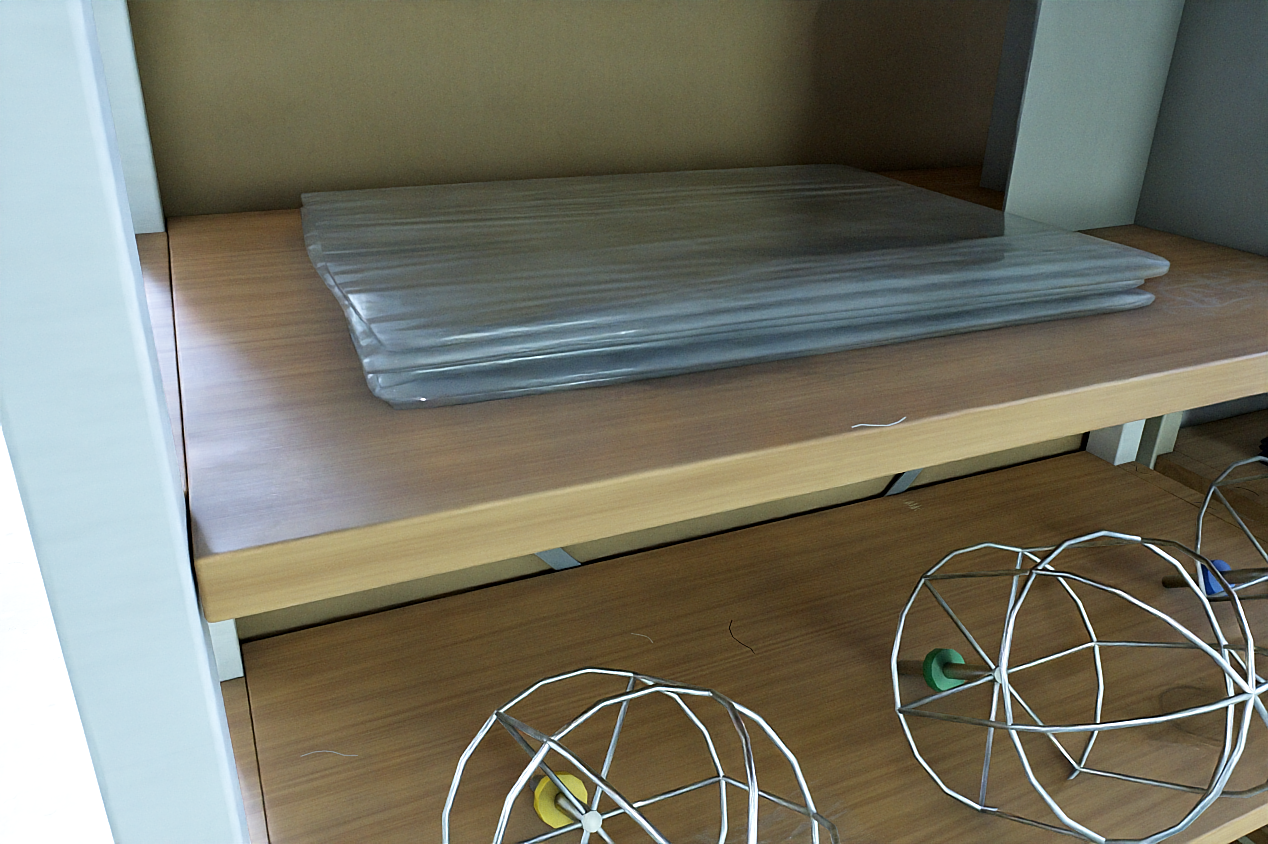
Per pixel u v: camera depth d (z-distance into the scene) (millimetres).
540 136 722
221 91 621
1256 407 1272
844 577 872
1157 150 655
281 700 704
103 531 244
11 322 217
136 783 274
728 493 330
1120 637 800
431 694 715
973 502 1007
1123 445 1091
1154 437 1120
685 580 861
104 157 213
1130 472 1081
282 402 356
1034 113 598
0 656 2579
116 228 219
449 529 289
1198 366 419
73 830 2061
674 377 389
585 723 691
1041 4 568
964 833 608
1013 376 400
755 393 376
